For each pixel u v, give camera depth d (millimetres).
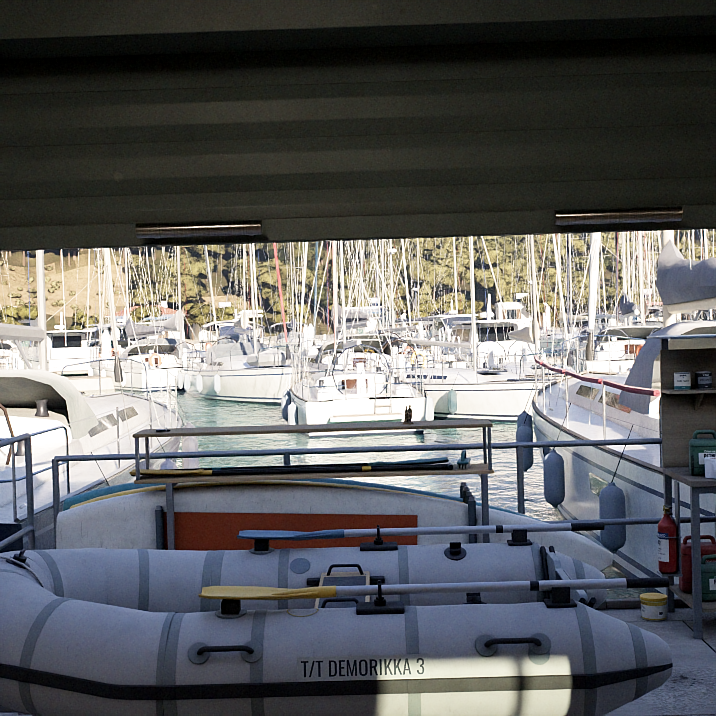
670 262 13961
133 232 1661
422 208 1673
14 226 1666
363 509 6110
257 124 1674
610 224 1652
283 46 1636
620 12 1537
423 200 1673
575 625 3621
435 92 1670
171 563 4665
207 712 3577
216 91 1677
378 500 6116
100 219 1679
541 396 15694
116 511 6130
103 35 1547
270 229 1659
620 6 1537
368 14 1542
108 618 3718
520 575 4608
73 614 3747
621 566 10047
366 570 4640
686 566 6395
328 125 1674
